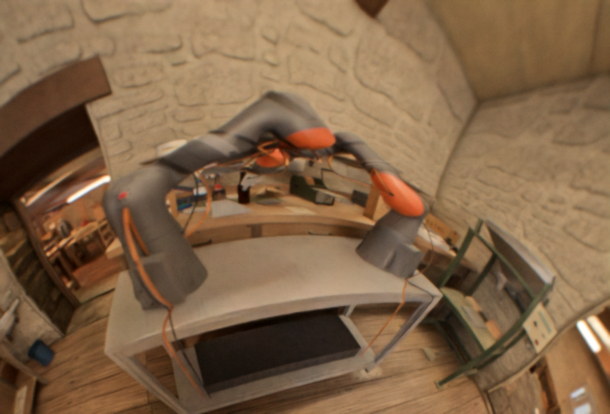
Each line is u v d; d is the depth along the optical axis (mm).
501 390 1301
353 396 1240
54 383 1283
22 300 740
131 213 210
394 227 401
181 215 599
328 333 1100
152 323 461
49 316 1179
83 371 1313
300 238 636
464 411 1210
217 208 512
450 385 1287
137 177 114
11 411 1044
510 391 1308
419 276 592
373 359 1164
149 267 351
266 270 535
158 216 257
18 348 1144
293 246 603
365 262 585
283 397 1235
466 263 702
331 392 1248
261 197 714
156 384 680
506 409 1225
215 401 1062
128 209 194
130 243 224
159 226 287
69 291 1367
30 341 1206
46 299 1074
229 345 1063
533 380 1468
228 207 521
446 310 1374
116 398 1231
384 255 520
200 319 461
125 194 147
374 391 1254
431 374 1315
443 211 488
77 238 1491
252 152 201
